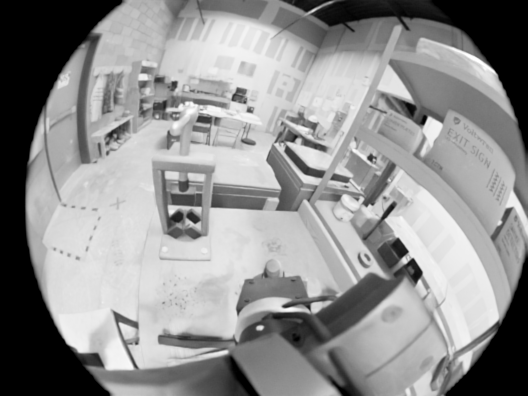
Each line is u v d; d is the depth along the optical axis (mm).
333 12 1875
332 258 494
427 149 373
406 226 1598
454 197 195
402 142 359
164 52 2154
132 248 909
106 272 616
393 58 268
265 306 100
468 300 562
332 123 3180
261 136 4730
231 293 335
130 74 1363
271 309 96
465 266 806
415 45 940
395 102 4832
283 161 822
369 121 6157
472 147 146
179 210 370
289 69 3881
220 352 201
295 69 3920
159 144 2301
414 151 344
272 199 709
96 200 937
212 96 3390
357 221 702
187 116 198
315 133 3408
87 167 1080
